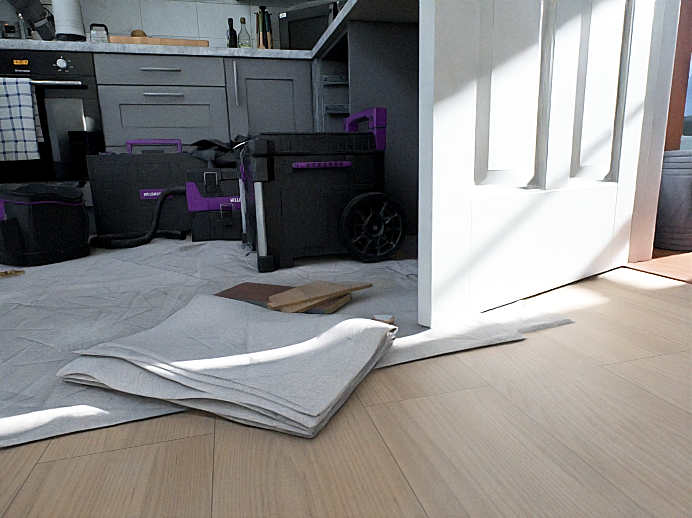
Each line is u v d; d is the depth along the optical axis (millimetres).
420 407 579
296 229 1371
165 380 614
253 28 2782
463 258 852
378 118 1466
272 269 1339
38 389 652
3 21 2438
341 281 1201
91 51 2072
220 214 1901
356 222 1385
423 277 825
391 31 1771
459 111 785
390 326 754
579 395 597
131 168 2036
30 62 2031
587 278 1177
